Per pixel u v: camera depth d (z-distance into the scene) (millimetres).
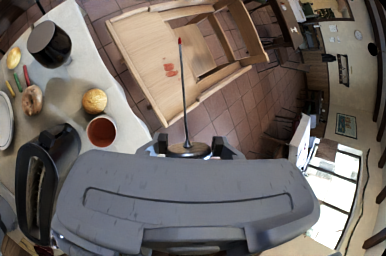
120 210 62
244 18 422
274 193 73
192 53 638
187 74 466
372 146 885
